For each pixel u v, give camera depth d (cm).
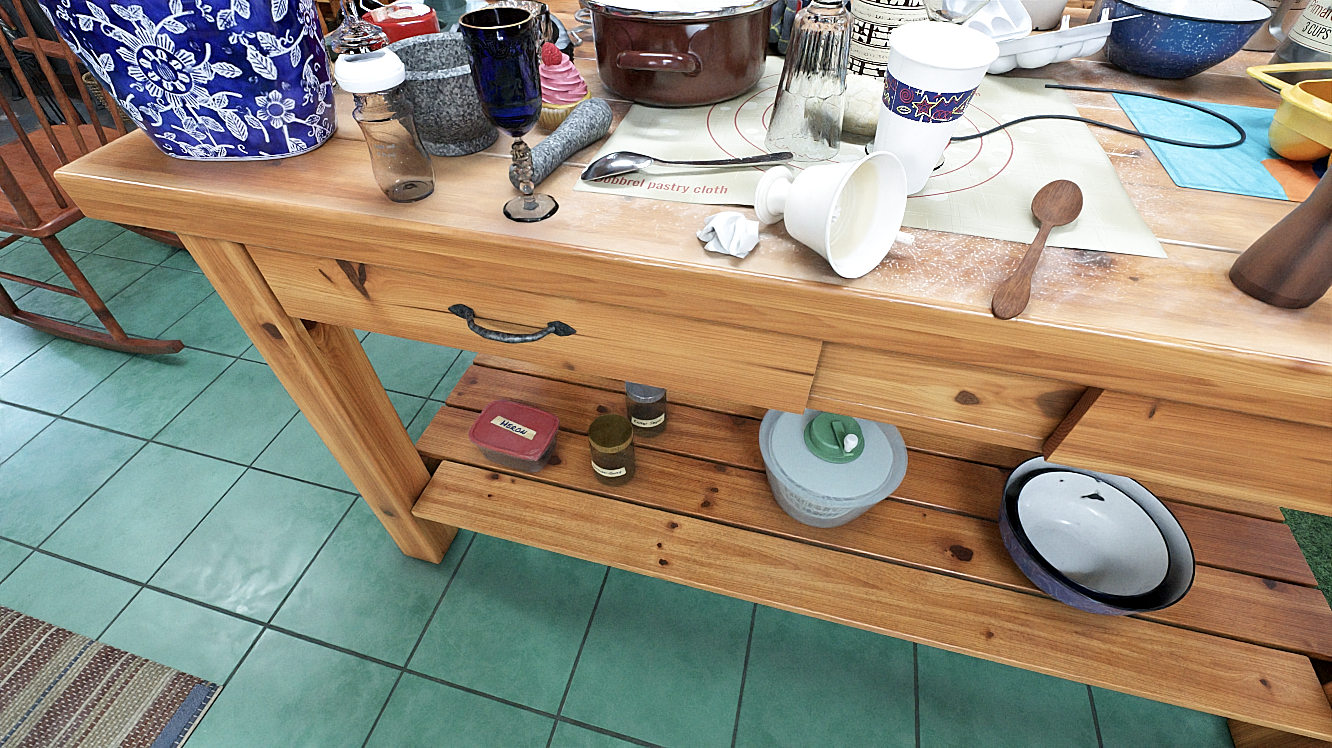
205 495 135.0
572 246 46.9
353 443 92.0
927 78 42.6
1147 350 39.7
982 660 109.3
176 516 131.1
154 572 121.9
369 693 105.8
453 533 126.1
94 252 204.5
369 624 114.5
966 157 57.1
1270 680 86.5
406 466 104.2
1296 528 126.9
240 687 106.4
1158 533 92.9
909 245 44.9
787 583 97.9
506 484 111.7
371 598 118.1
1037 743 99.7
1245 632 91.4
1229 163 56.3
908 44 46.9
